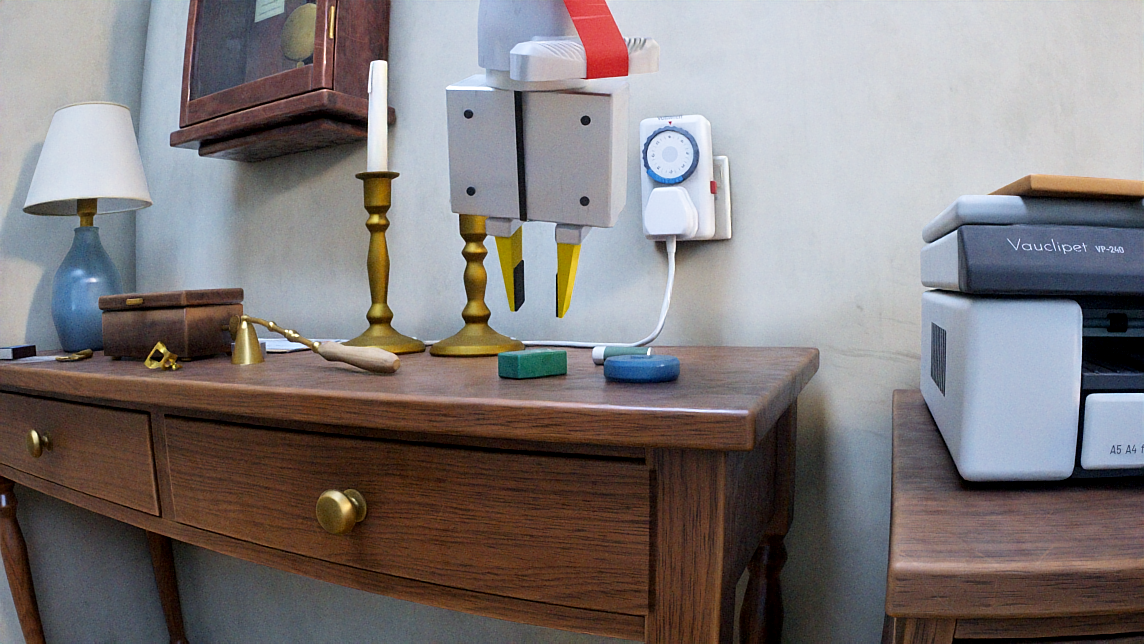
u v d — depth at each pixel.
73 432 0.704
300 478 0.561
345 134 0.912
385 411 0.493
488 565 0.500
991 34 0.659
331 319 1.009
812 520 0.780
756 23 0.760
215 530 0.611
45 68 0.964
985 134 0.675
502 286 0.903
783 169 0.765
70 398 0.707
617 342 0.852
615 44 0.409
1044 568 0.244
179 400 0.580
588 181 0.473
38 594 0.964
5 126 0.908
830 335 0.760
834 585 0.773
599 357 0.630
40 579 0.972
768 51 0.758
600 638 0.889
